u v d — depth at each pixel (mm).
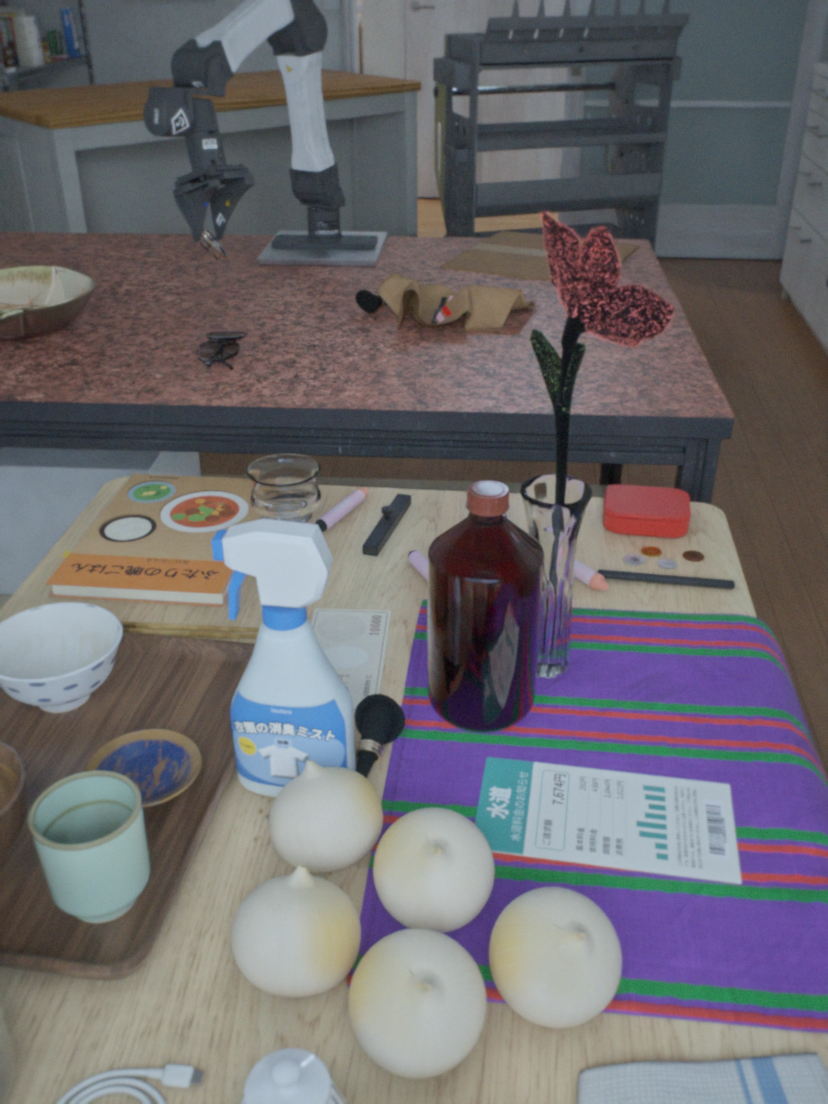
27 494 1824
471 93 3207
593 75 4558
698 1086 591
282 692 757
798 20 4367
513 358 1494
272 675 754
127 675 937
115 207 3171
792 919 701
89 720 883
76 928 695
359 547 1145
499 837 766
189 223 1712
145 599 1052
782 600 2332
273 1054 549
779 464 2944
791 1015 639
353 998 596
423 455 1370
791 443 3068
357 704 906
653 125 3453
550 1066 613
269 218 3527
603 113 4630
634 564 1107
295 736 769
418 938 605
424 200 6057
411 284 1614
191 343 1560
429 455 1369
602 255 764
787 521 2652
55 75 4838
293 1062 530
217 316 1674
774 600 2332
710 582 1063
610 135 3328
